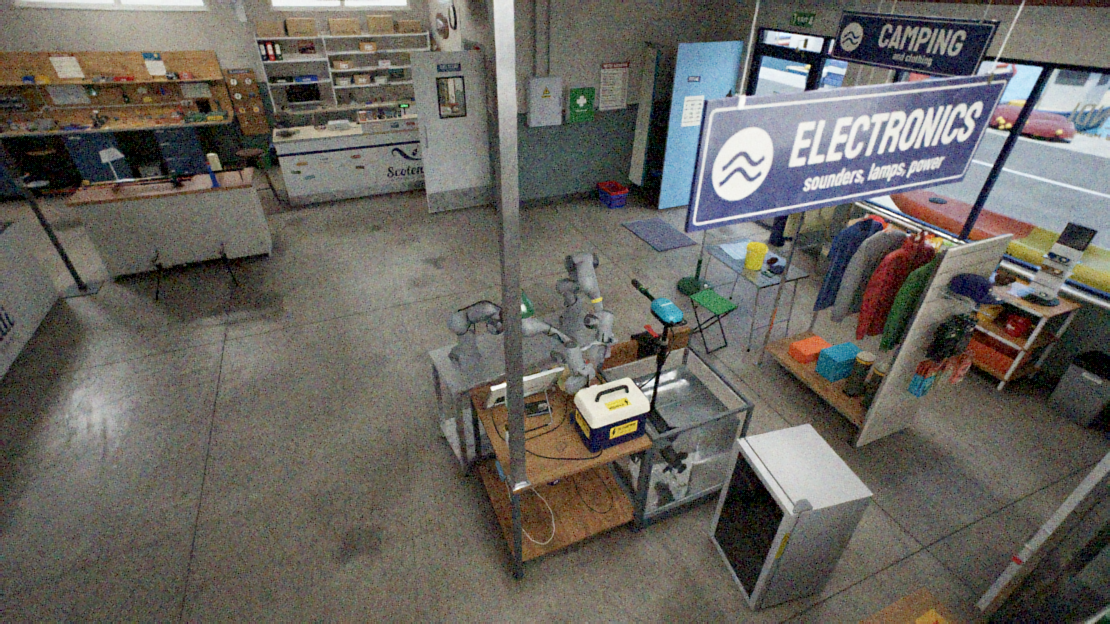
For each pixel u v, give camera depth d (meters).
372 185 7.838
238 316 5.182
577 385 2.891
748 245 4.671
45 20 7.174
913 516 3.393
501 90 1.585
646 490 3.060
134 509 3.360
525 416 2.986
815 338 4.465
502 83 1.576
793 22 5.998
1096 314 4.106
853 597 2.950
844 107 0.999
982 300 2.961
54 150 7.436
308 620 2.806
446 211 7.429
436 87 6.544
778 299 4.279
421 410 4.136
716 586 2.989
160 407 4.119
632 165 7.950
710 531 3.222
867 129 1.054
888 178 1.158
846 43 2.887
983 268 3.216
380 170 7.774
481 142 7.147
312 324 5.087
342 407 4.148
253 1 7.878
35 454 3.728
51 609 2.862
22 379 4.378
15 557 3.105
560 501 3.266
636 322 5.196
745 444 2.758
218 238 5.897
